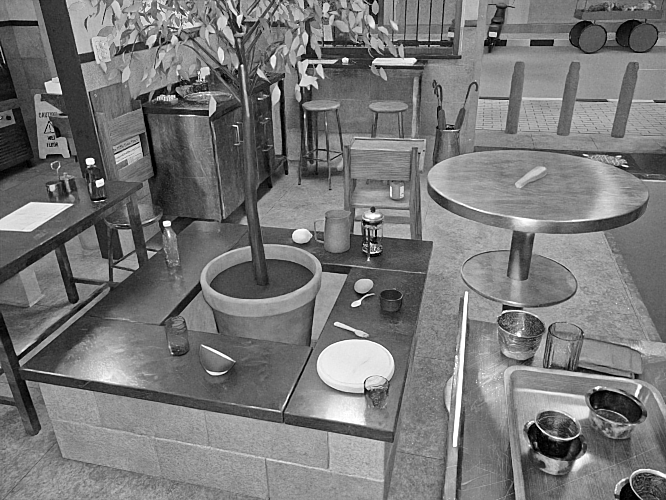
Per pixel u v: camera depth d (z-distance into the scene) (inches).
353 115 200.37
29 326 115.29
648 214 159.13
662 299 118.75
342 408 66.30
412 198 110.38
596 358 44.33
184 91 147.45
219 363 70.54
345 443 67.24
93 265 139.07
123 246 141.00
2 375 101.28
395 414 65.22
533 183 72.27
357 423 64.05
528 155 83.11
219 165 142.07
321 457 69.38
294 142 210.78
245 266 95.08
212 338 79.73
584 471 35.70
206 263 100.64
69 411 77.94
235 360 75.04
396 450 82.44
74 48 118.07
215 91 151.55
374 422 64.13
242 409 67.42
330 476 70.50
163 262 101.39
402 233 151.91
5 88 196.83
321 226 157.38
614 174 74.58
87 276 134.00
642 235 146.92
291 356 75.53
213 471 75.93
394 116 196.79
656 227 151.17
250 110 76.00
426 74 187.76
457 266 134.23
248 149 78.36
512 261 78.38
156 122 140.03
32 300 122.91
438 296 122.04
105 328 82.70
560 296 74.93
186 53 162.37
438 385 95.86
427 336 108.76
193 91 154.57
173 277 96.23
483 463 36.45
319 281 86.92
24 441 86.73
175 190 147.69
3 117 196.91
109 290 126.80
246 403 67.47
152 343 79.01
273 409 66.42
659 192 174.18
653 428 38.57
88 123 125.47
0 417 91.62
